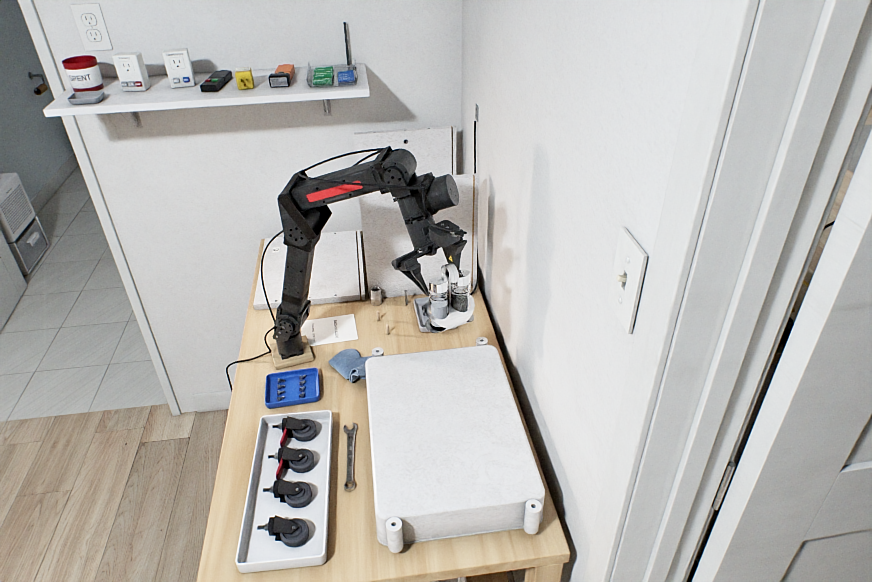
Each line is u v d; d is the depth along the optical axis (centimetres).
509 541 109.2
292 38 169.4
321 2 165.3
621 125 75.0
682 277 62.4
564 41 92.1
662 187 66.2
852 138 55.9
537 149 111.3
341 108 182.1
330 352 152.2
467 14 163.9
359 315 164.3
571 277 99.1
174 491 210.8
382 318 163.0
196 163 185.6
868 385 69.5
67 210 384.9
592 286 90.0
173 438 230.2
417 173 188.1
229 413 136.1
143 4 160.1
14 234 313.2
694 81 56.0
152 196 189.7
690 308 64.4
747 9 48.1
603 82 79.2
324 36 170.2
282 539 107.7
